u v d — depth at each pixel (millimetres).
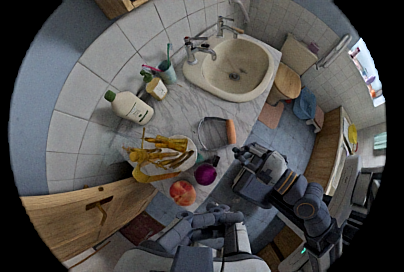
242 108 398
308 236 68
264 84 392
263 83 393
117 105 256
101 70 205
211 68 563
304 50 497
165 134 417
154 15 200
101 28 112
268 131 1168
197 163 385
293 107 1142
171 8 214
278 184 168
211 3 294
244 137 380
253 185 859
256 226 963
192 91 434
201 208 1114
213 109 411
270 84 400
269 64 409
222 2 322
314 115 876
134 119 354
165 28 281
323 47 319
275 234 865
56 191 124
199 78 430
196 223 78
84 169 287
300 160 1035
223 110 406
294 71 787
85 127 245
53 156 127
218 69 592
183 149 293
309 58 522
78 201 141
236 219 79
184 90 439
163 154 251
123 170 590
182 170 372
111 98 227
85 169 293
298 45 507
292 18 341
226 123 375
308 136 1063
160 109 438
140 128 436
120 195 381
